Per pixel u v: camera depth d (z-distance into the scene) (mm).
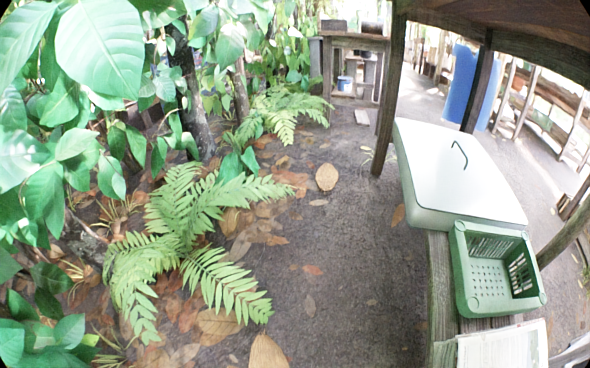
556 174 830
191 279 455
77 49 90
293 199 815
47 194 171
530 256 206
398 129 603
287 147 1118
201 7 503
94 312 397
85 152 263
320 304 505
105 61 125
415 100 1826
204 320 462
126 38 133
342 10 1690
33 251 295
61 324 145
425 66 3290
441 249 345
